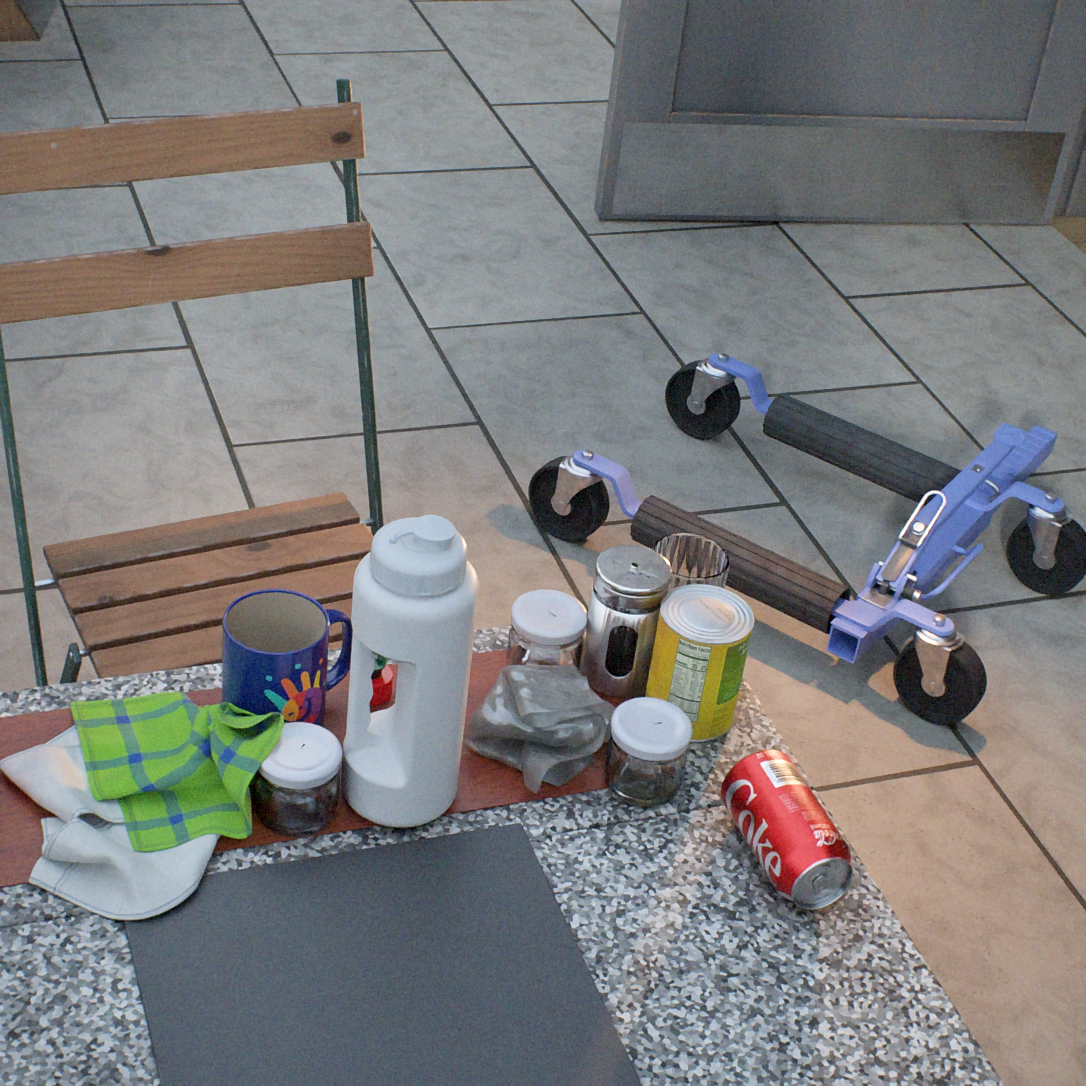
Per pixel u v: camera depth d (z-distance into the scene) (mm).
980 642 2772
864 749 2551
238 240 1934
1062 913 2343
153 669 1838
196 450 2946
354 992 1310
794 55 3634
